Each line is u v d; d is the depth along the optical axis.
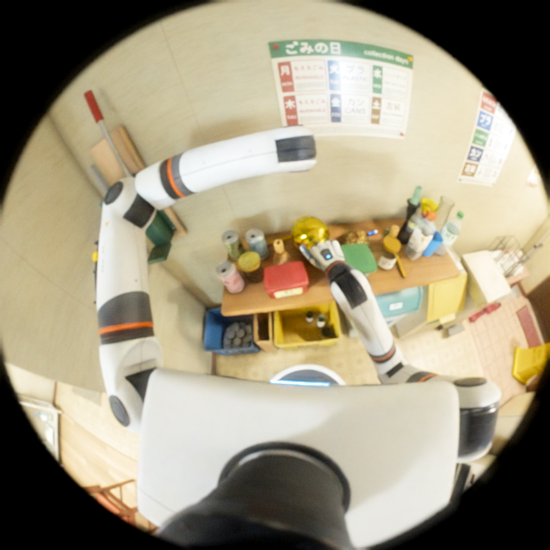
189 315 1.108
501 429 0.367
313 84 0.312
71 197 0.352
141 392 0.169
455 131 0.329
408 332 1.023
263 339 1.308
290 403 0.109
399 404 0.091
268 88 0.324
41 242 0.255
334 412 0.099
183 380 0.130
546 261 0.515
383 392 0.103
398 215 0.706
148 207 0.259
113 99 0.236
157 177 0.220
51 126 0.172
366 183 0.584
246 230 0.765
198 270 0.973
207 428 0.104
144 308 0.221
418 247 0.527
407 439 0.075
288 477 0.058
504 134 0.221
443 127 0.336
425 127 0.360
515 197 0.448
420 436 0.073
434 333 1.092
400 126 0.381
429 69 0.186
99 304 0.180
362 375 1.083
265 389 0.121
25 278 0.200
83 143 0.301
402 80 0.250
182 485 0.075
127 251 0.215
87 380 0.350
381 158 0.493
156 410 0.114
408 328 1.023
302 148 0.226
